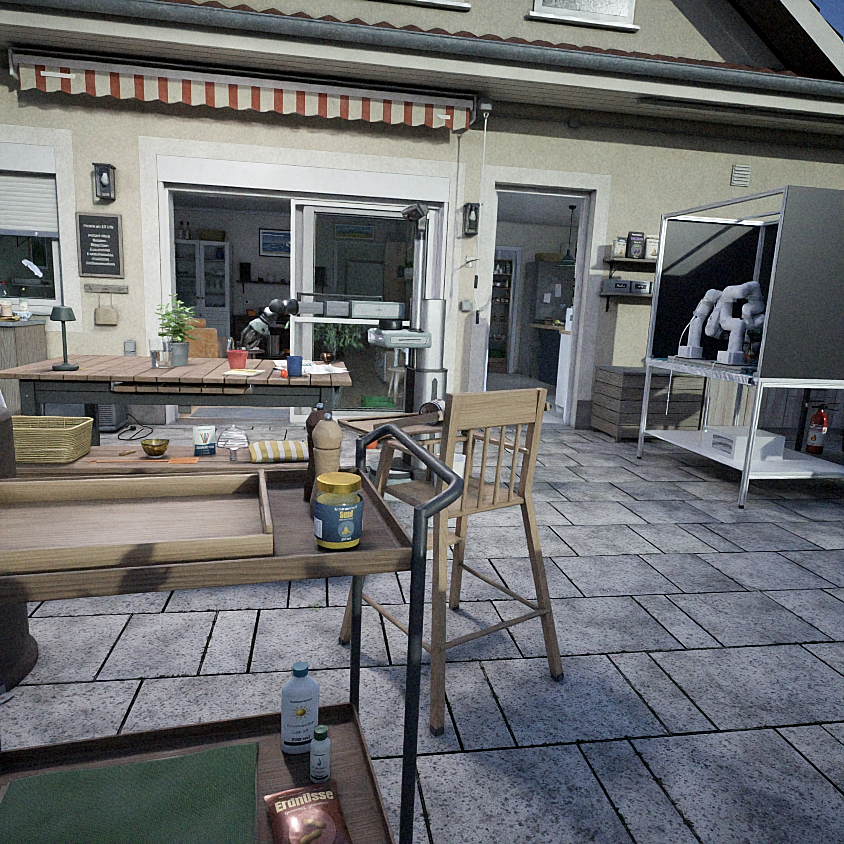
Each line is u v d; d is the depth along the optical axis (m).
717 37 5.523
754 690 1.915
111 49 4.534
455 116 5.047
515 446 1.791
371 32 4.340
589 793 1.476
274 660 1.959
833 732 1.736
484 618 2.280
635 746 1.644
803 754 1.645
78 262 4.985
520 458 4.719
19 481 1.103
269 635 2.103
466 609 2.341
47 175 4.937
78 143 4.843
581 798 1.460
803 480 4.445
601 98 5.110
